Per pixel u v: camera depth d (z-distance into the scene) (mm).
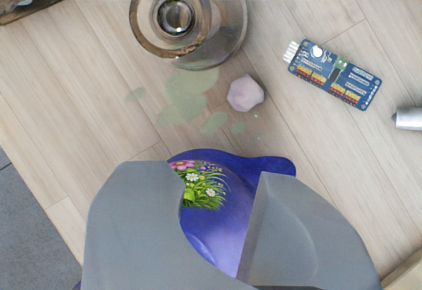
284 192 204
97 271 147
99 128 457
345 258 169
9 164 1397
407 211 452
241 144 452
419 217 452
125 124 455
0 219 1423
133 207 174
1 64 454
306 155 450
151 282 145
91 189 466
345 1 428
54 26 446
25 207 1414
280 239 194
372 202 453
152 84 448
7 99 458
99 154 461
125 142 458
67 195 469
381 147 445
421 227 454
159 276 148
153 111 452
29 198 1409
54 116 458
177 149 456
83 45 447
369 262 169
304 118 445
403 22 428
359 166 448
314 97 442
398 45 431
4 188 1409
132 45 444
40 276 1442
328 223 185
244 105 427
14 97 457
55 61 450
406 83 435
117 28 443
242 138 451
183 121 451
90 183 465
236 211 365
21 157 466
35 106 458
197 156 438
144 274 147
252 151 452
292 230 187
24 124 461
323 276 160
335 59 433
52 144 462
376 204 453
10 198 1412
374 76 433
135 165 207
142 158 459
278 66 439
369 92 435
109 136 458
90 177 465
